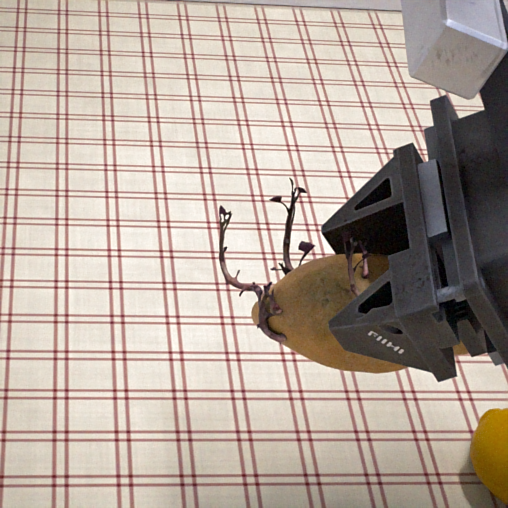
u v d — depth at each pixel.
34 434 0.738
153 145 0.983
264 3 1.183
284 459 0.742
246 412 0.769
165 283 0.856
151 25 1.131
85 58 1.075
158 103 1.031
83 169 0.949
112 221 0.903
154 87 1.050
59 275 0.851
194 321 0.829
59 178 0.937
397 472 0.744
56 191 0.924
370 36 1.157
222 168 0.969
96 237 0.887
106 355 0.795
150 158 0.969
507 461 0.704
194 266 0.873
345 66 1.110
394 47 1.145
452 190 0.540
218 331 0.824
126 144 0.981
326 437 0.760
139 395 0.771
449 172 0.547
